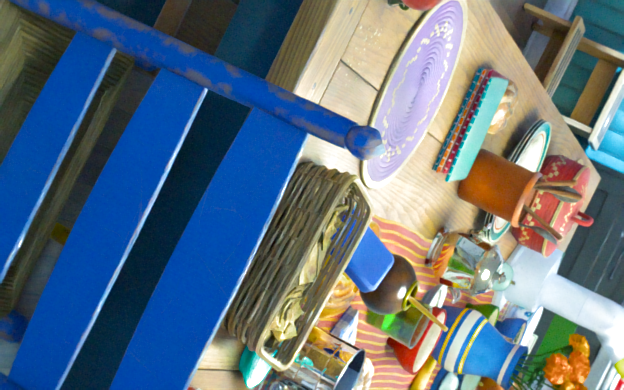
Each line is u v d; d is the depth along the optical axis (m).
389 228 2.201
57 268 1.457
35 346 1.462
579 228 5.138
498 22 2.249
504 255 3.183
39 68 1.682
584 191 3.067
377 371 2.559
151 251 1.715
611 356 3.337
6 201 1.498
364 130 1.372
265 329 1.649
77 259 1.452
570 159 3.076
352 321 2.175
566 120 5.617
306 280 1.739
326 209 1.675
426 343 2.587
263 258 1.681
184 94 1.462
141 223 1.442
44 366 1.459
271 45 1.705
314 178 1.696
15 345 2.999
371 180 1.992
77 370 1.722
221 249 1.393
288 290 1.656
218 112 1.713
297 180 1.702
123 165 1.455
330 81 1.684
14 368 1.471
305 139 1.406
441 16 1.942
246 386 1.848
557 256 3.294
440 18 1.946
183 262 1.401
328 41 1.619
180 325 1.394
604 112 5.579
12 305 1.902
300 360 1.967
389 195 2.128
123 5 2.193
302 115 1.396
